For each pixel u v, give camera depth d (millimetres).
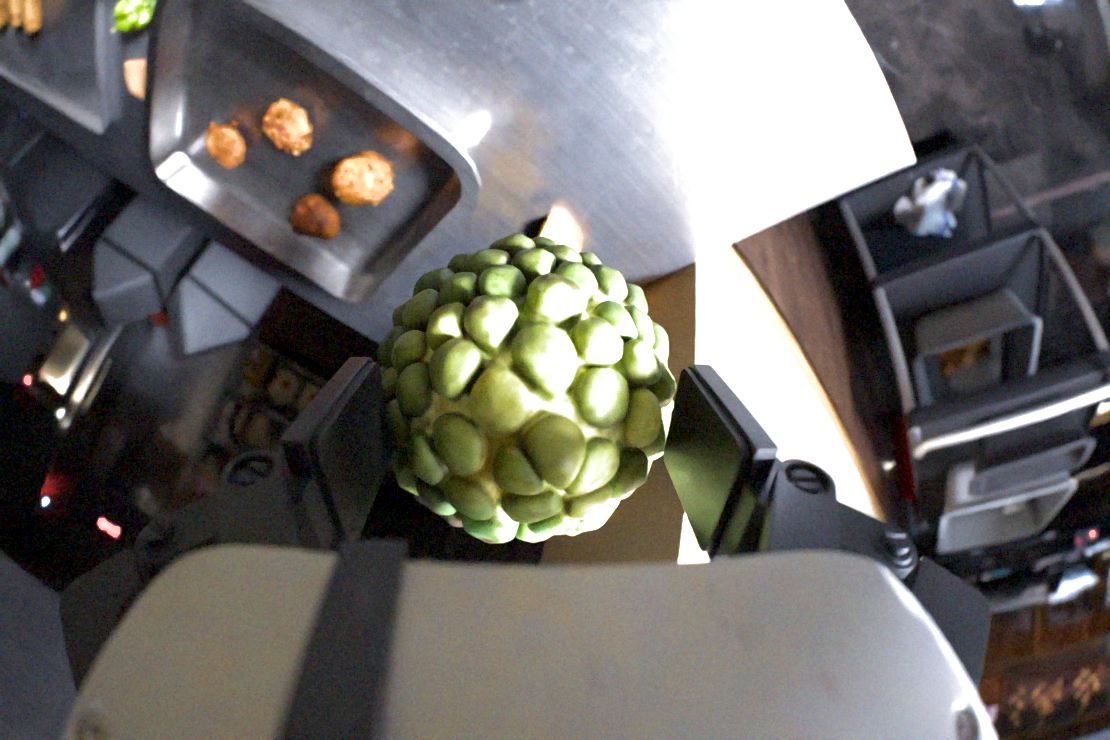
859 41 137
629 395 93
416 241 339
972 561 1639
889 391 1746
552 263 114
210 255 1284
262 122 259
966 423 541
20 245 709
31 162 506
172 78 207
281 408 2825
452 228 306
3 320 875
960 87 553
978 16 345
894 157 187
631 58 198
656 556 230
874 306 1355
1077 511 1055
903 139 173
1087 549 907
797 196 244
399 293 459
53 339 1151
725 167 245
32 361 1010
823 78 167
